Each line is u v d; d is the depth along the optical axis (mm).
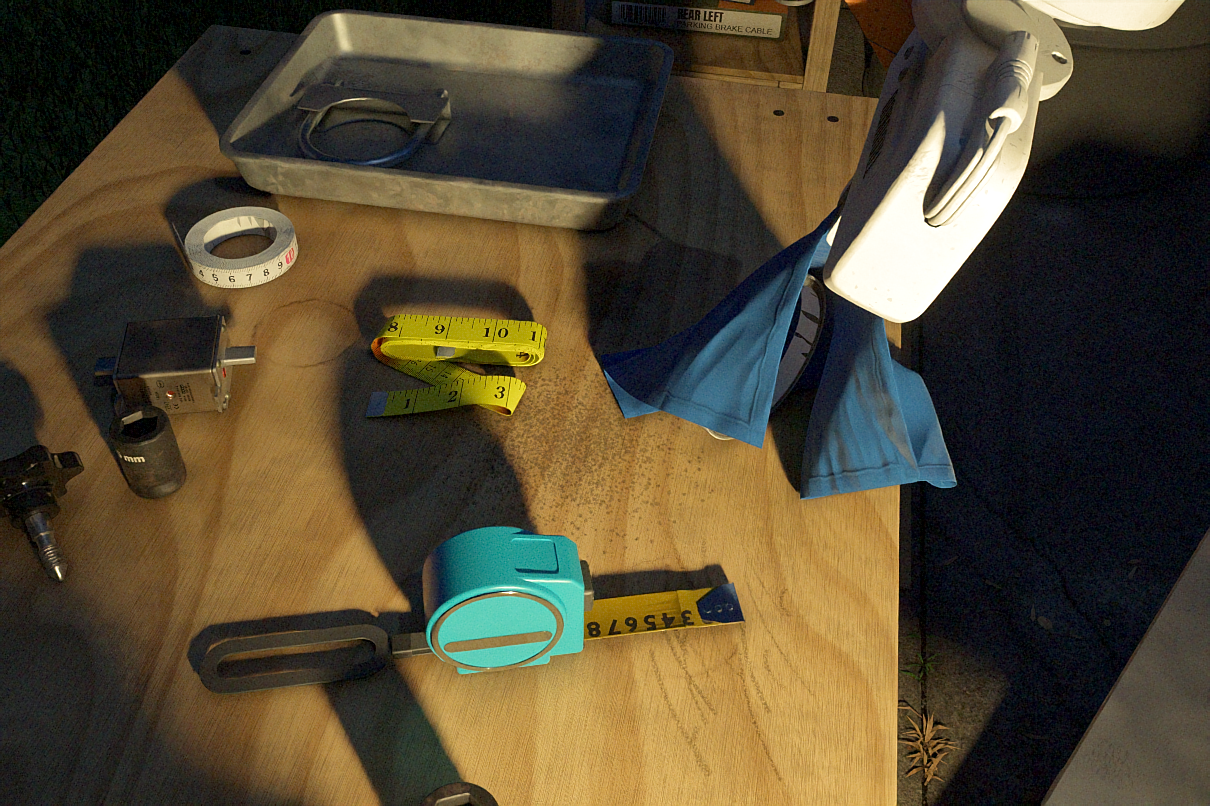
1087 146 1924
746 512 568
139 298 675
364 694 491
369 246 716
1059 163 1950
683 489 578
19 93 2111
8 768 463
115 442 541
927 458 597
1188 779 576
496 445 596
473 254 712
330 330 658
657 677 500
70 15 2338
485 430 604
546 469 585
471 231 730
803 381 629
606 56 851
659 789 463
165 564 537
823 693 496
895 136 408
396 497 570
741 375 526
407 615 520
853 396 517
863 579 540
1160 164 1990
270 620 516
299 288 685
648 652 509
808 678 501
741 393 526
